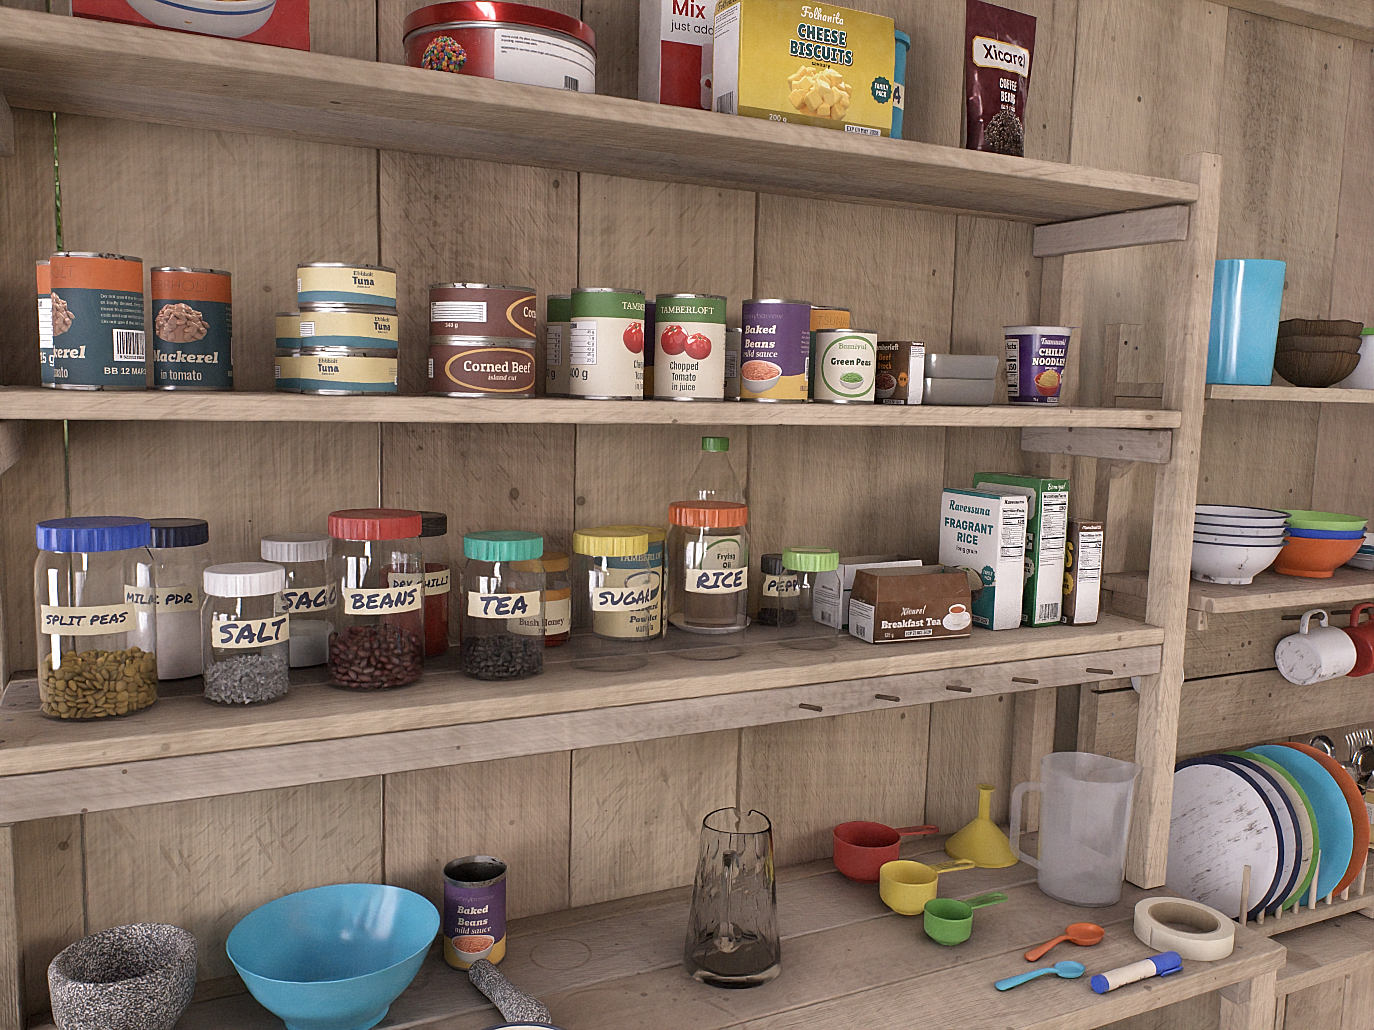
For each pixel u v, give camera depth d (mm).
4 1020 1152
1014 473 1571
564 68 1104
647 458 1457
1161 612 1529
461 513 1356
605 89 1373
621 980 1300
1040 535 1479
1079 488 1805
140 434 1189
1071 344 1693
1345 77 1974
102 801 957
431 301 1098
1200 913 1459
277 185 1221
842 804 1666
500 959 1329
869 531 1629
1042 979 1326
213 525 1232
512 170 1334
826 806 1653
